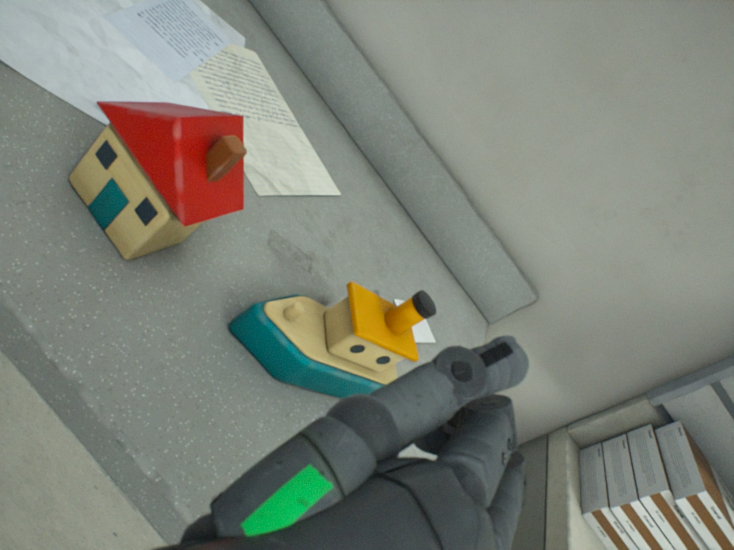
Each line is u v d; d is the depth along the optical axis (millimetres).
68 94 347
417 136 678
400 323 360
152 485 258
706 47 554
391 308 384
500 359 158
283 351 341
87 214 309
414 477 120
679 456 623
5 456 306
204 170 289
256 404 333
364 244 570
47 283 267
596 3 574
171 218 292
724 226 610
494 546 124
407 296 584
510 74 630
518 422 798
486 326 727
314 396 379
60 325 261
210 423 299
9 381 276
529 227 688
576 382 743
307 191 531
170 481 262
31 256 268
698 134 586
